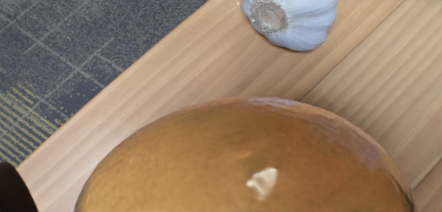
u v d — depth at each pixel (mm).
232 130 75
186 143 74
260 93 251
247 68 253
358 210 66
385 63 256
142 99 249
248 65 254
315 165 69
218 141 72
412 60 256
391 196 72
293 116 80
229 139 72
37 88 998
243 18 260
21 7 1038
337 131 79
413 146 246
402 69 255
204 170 68
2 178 79
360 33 259
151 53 254
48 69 1008
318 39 228
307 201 64
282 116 79
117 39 1025
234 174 66
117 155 81
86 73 1007
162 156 73
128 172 74
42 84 1000
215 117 80
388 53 257
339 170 70
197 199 64
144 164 73
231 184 65
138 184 70
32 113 986
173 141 76
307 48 231
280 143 71
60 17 1034
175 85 251
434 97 252
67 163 240
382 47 258
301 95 251
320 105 250
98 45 1021
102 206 72
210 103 89
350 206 65
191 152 71
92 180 81
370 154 78
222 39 257
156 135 80
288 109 83
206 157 70
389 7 263
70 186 238
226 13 260
